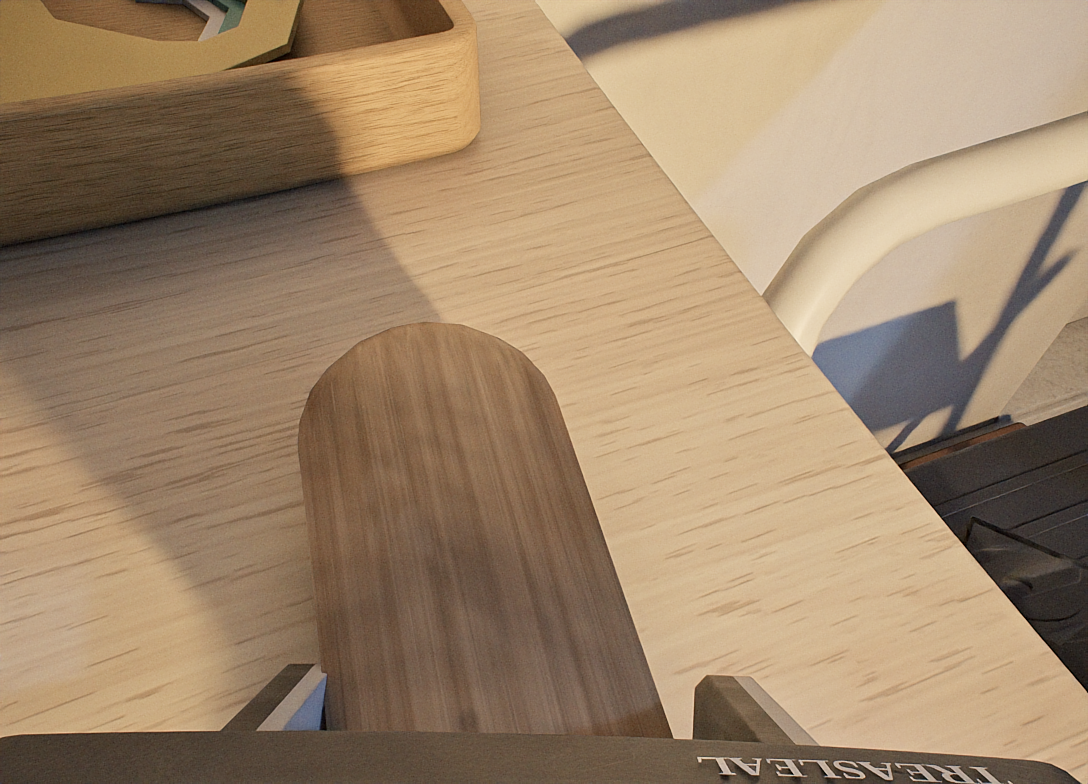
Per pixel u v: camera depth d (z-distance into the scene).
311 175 0.243
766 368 0.213
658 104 0.510
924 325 0.841
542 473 0.153
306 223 0.239
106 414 0.199
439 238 0.238
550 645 0.133
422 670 0.130
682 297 0.227
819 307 0.276
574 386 0.208
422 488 0.149
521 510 0.147
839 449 0.199
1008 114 0.651
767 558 0.182
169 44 0.260
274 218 0.240
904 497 0.192
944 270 0.780
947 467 0.590
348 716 0.128
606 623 0.137
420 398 0.161
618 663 0.133
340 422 0.158
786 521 0.187
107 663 0.165
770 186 0.603
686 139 0.539
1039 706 0.166
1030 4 0.576
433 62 0.233
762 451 0.198
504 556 0.142
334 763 0.072
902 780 0.074
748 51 0.509
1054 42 0.613
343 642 0.134
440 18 0.248
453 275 0.229
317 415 0.160
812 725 0.162
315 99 0.227
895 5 0.530
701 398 0.207
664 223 0.244
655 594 0.176
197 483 0.189
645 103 0.506
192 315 0.218
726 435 0.200
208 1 0.285
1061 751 0.161
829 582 0.179
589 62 0.470
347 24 0.287
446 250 0.235
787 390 0.209
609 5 0.451
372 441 0.155
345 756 0.073
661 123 0.522
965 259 0.780
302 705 0.118
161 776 0.070
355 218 0.241
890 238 0.275
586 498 0.153
